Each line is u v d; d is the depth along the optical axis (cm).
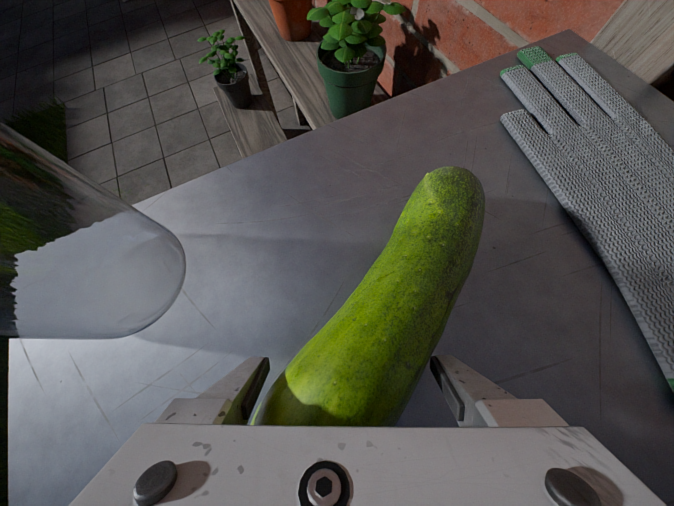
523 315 12.3
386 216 14.8
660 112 16.2
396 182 15.6
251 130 93.9
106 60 170.9
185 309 13.6
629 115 15.6
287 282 13.7
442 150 16.2
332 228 14.7
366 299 9.6
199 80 155.7
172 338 13.1
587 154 14.7
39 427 11.9
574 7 22.2
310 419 7.4
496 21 29.1
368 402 7.5
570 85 16.8
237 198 15.9
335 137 17.2
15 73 174.6
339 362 8.1
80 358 13.0
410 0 39.0
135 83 159.2
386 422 7.8
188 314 13.5
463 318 12.4
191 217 15.7
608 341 11.6
